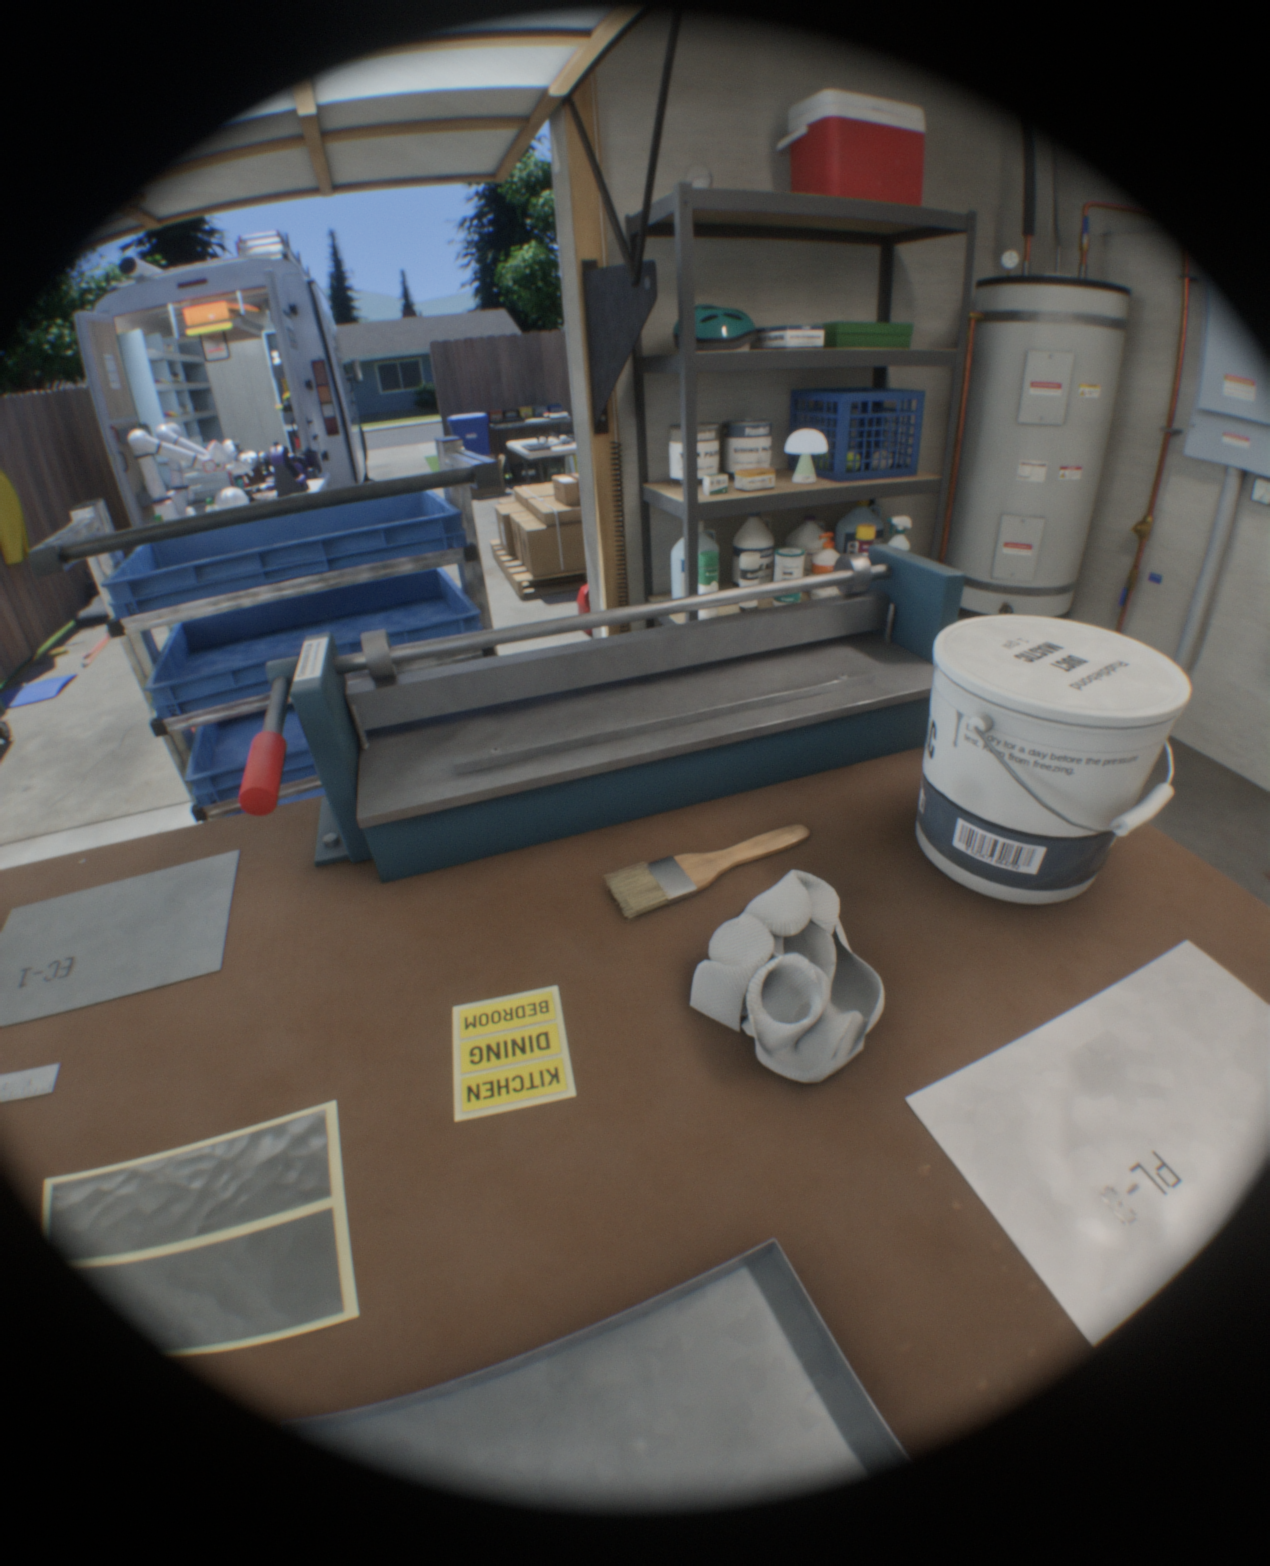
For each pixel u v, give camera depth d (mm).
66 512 4734
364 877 619
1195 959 465
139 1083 431
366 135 1627
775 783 709
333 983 510
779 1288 316
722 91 1735
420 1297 319
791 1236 339
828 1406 265
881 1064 425
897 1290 309
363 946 543
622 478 2137
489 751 615
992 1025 441
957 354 1964
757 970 445
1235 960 459
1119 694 447
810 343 1851
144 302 4786
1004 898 538
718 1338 297
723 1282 321
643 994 488
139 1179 368
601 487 2236
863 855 604
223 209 2040
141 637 1124
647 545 2419
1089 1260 303
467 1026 470
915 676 724
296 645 1330
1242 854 1791
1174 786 2109
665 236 1917
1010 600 2424
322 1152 390
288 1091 429
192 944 549
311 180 2010
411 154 1929
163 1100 420
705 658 752
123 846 679
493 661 687
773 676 745
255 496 4173
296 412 4992
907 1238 331
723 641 749
